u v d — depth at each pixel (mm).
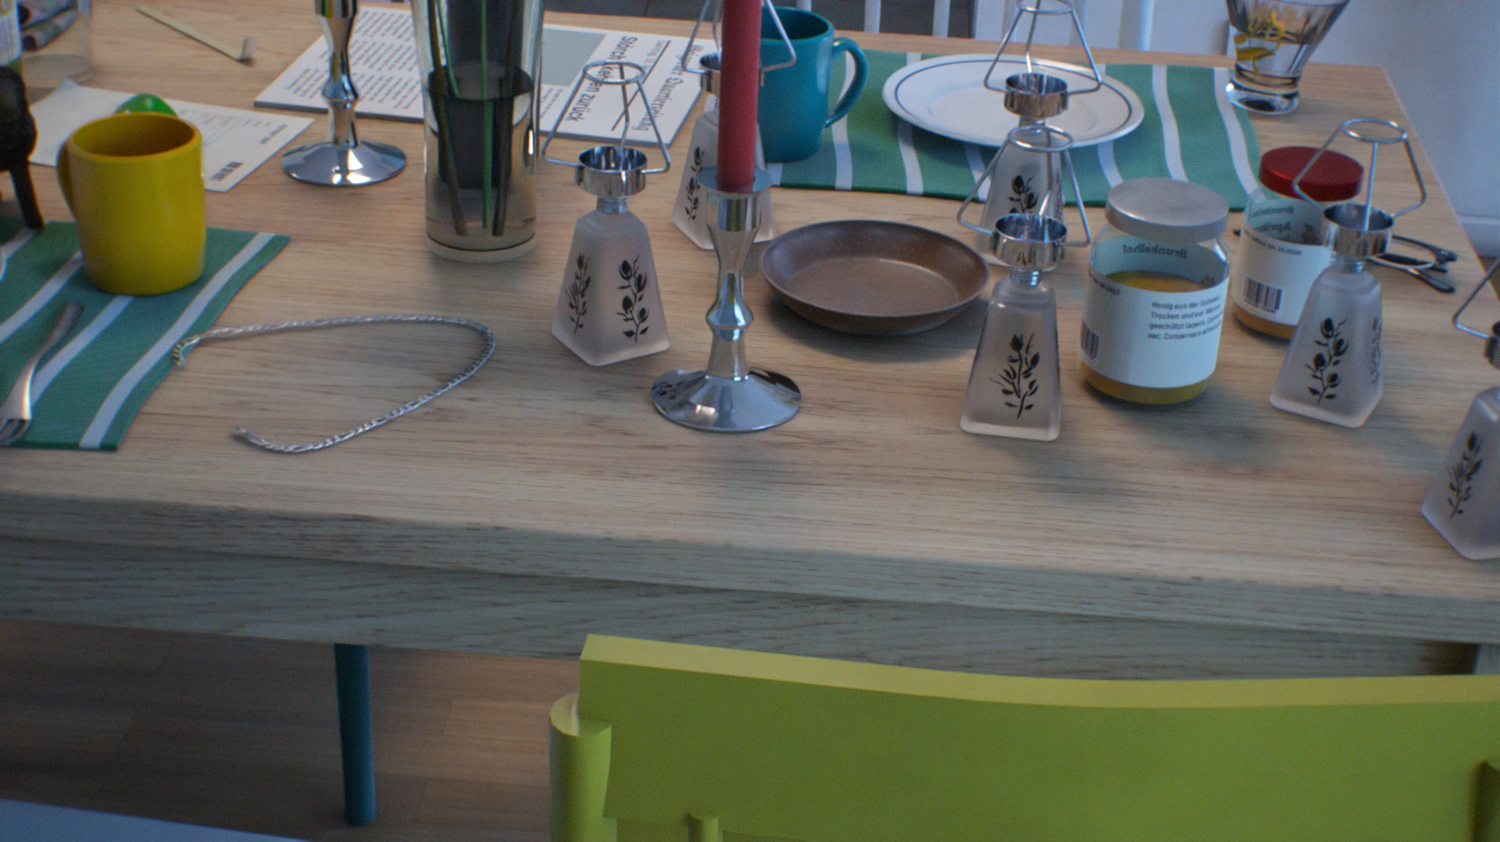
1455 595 1224
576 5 4348
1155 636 1294
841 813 930
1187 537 1264
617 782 937
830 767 920
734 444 1333
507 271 1525
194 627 1334
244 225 1572
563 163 1371
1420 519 1292
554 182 1660
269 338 1425
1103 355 1387
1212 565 1239
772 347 1444
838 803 928
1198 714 901
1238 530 1273
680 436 1338
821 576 1243
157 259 1448
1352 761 920
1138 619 1290
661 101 1797
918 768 915
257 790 2240
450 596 1312
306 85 1795
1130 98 1800
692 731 920
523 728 2348
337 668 2126
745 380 1368
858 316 1433
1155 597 1235
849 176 1688
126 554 1314
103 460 1285
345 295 1483
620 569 1249
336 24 1610
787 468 1311
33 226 1535
